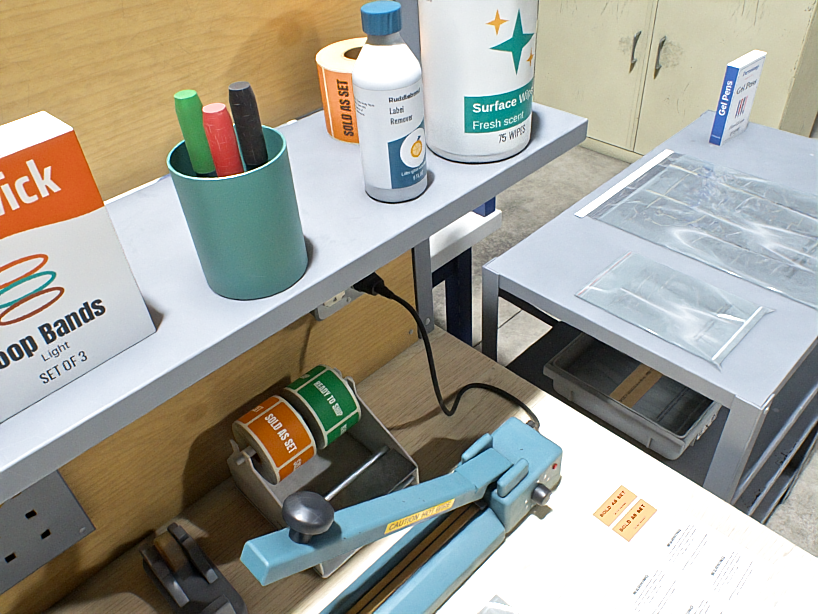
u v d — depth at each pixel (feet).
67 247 1.375
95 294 1.464
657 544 2.702
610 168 10.834
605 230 3.823
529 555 2.704
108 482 2.597
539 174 10.834
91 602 2.671
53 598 2.652
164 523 2.911
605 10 9.915
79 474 2.485
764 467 4.706
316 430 2.781
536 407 3.289
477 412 3.289
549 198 10.265
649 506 2.832
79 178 1.335
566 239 3.780
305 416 2.794
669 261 3.568
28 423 1.423
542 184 10.592
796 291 3.321
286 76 2.379
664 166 4.323
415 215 1.945
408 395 3.403
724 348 3.034
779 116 8.886
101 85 1.952
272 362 2.955
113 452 2.552
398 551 2.584
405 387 3.446
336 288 1.802
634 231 3.797
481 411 3.292
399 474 2.801
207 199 1.505
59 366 1.472
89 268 1.429
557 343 4.466
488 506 2.714
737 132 4.558
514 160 2.155
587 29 10.276
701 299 3.321
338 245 1.854
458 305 5.041
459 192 2.026
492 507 2.693
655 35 9.557
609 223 3.873
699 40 9.150
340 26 2.450
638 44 9.805
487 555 2.674
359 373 3.444
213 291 1.731
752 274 3.442
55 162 1.289
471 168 2.133
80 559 2.664
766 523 5.950
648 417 3.924
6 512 2.274
